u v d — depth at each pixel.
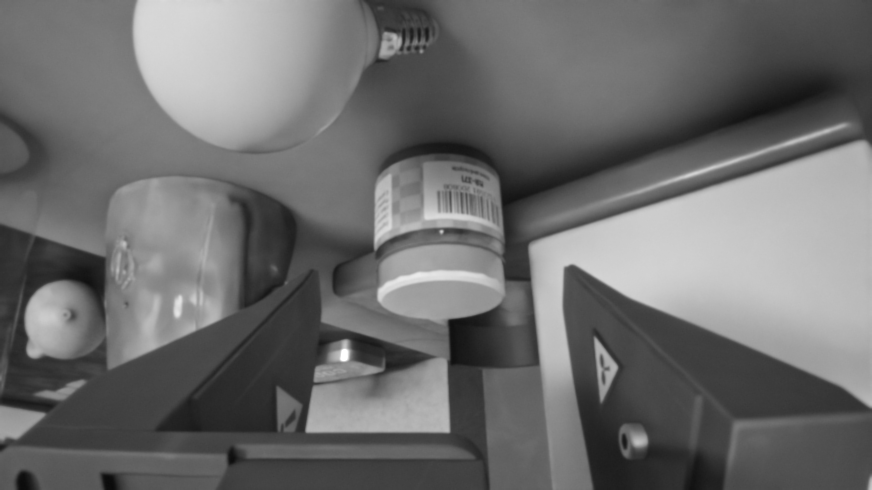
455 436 0.070
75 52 0.176
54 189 0.252
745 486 0.072
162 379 0.087
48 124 0.209
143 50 0.122
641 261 0.209
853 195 0.170
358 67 0.136
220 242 0.237
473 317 0.342
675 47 0.177
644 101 0.201
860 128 0.176
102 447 0.069
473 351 0.353
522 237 0.248
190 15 0.113
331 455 0.069
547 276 0.232
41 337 0.368
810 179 0.180
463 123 0.212
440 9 0.164
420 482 0.063
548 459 0.363
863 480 0.071
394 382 0.658
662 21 0.167
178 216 0.238
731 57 0.180
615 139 0.222
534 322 0.352
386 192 0.224
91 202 0.263
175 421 0.078
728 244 0.192
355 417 0.680
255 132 0.128
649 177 0.216
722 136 0.203
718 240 0.194
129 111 0.204
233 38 0.114
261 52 0.116
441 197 0.212
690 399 0.079
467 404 0.589
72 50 0.175
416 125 0.213
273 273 0.259
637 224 0.214
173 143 0.222
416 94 0.197
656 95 0.198
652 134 0.219
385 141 0.222
